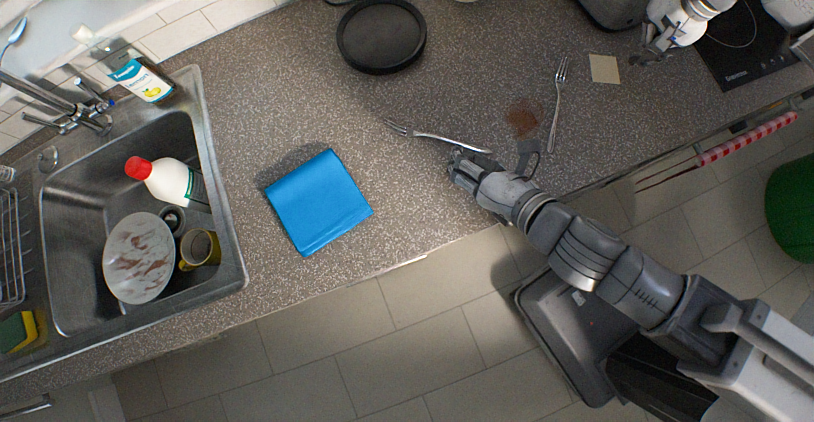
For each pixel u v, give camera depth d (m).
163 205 0.765
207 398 1.357
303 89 0.621
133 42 0.579
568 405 1.307
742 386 0.234
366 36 0.621
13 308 0.559
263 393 1.358
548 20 0.635
